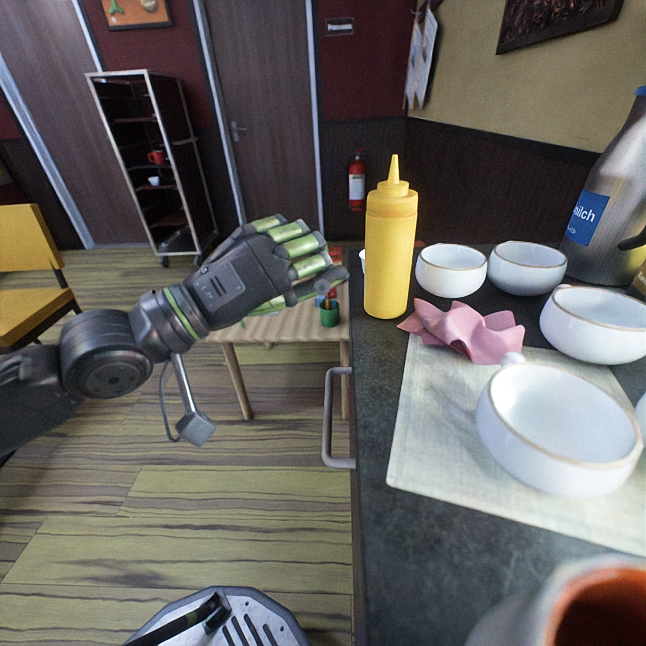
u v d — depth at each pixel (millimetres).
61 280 1556
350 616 856
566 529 209
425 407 298
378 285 393
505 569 194
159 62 2420
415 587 189
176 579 943
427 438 270
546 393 269
